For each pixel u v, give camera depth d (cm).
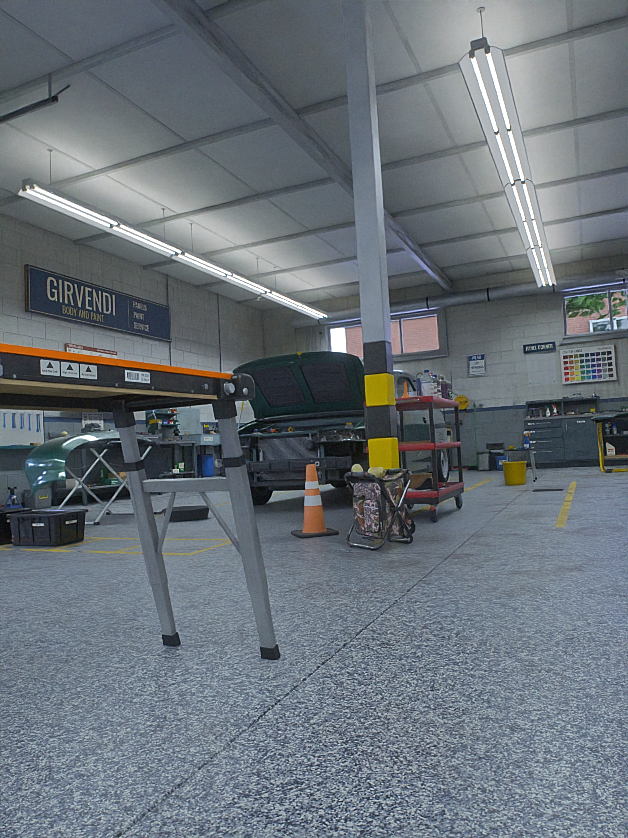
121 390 123.3
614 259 1097.7
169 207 783.5
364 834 88.8
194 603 236.0
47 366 108.1
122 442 175.6
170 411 1026.0
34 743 123.2
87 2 419.5
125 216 804.1
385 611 210.2
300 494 784.8
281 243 945.1
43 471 522.7
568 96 571.4
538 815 90.7
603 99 578.8
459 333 1206.3
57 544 415.8
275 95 529.8
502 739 115.1
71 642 192.3
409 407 491.2
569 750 109.3
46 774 110.5
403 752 112.5
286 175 710.6
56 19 434.0
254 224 859.5
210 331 1188.2
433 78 523.3
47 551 394.2
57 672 165.1
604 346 1097.3
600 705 126.9
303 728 124.6
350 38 396.8
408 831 88.9
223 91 536.6
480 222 898.1
